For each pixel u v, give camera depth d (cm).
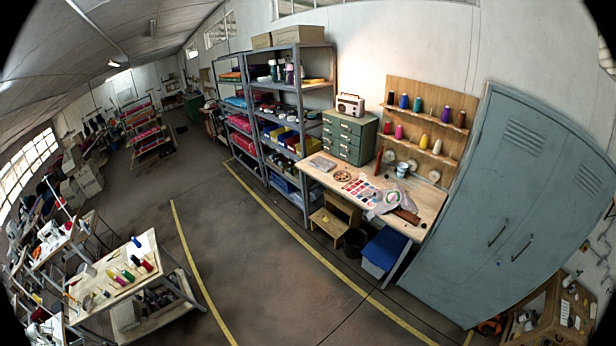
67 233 110.4
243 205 261.3
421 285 131.1
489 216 71.9
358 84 152.6
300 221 234.6
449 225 94.3
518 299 59.4
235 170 333.5
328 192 206.0
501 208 65.2
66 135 448.6
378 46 121.2
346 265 183.1
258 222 235.7
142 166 379.6
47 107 187.0
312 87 151.9
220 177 318.9
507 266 66.5
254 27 215.3
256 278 175.0
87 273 72.7
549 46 30.1
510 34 48.7
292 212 247.3
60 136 422.1
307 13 148.1
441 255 105.8
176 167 359.0
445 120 104.2
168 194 287.2
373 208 124.8
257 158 271.7
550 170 39.0
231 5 227.1
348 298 154.8
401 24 98.9
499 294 72.5
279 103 211.2
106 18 91.6
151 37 274.3
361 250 177.2
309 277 175.2
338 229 193.7
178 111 798.0
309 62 180.5
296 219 237.5
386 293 153.9
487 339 86.7
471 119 94.8
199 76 523.1
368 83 144.9
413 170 144.2
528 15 31.0
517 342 49.3
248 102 213.3
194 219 240.9
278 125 248.6
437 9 75.0
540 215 46.7
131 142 364.5
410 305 139.8
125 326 88.7
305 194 191.3
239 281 171.7
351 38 133.4
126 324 90.4
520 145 49.2
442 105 106.9
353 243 202.2
